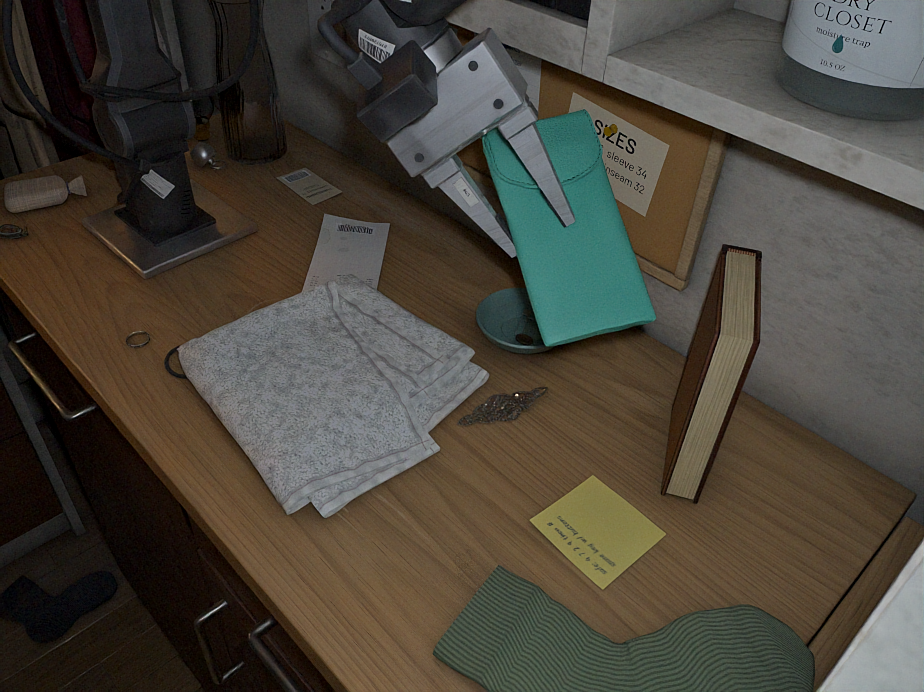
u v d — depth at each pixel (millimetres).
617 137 697
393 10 448
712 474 647
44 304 785
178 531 817
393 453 634
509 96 485
